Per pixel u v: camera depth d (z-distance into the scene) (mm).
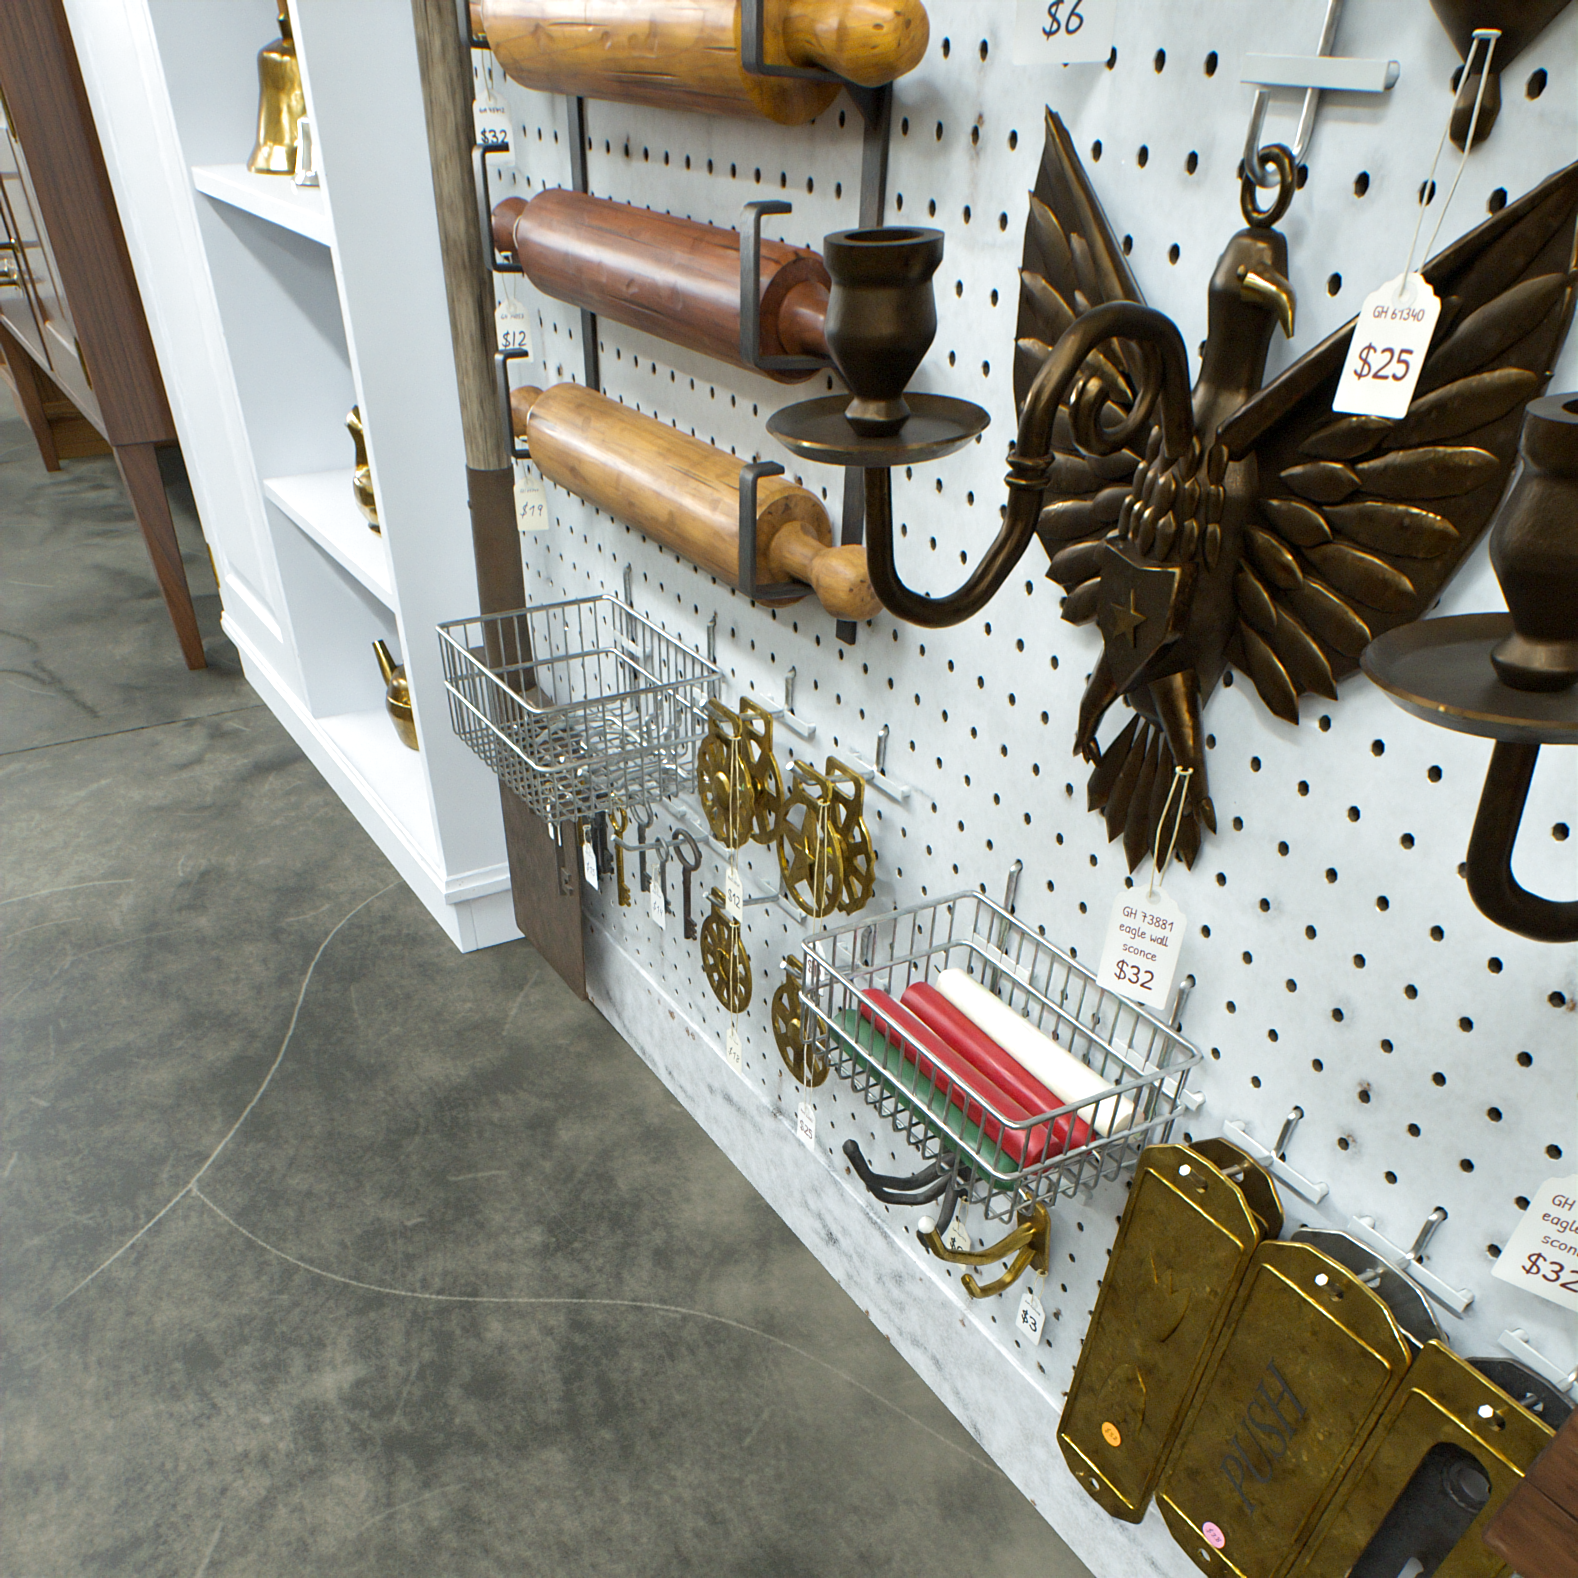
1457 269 375
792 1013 846
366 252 965
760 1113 1060
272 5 1192
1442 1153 509
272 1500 896
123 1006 1322
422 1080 1236
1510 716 267
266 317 1337
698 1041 1120
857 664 729
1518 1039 464
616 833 1001
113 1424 942
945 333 582
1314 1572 590
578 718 971
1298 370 420
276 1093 1220
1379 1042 517
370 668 1609
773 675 810
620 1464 919
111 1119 1192
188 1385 968
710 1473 914
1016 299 540
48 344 1900
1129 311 421
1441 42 374
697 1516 888
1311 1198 568
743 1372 980
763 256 609
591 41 631
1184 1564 761
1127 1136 603
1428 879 472
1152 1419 657
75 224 1571
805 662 774
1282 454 449
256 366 1359
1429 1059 499
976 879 705
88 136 1528
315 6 867
